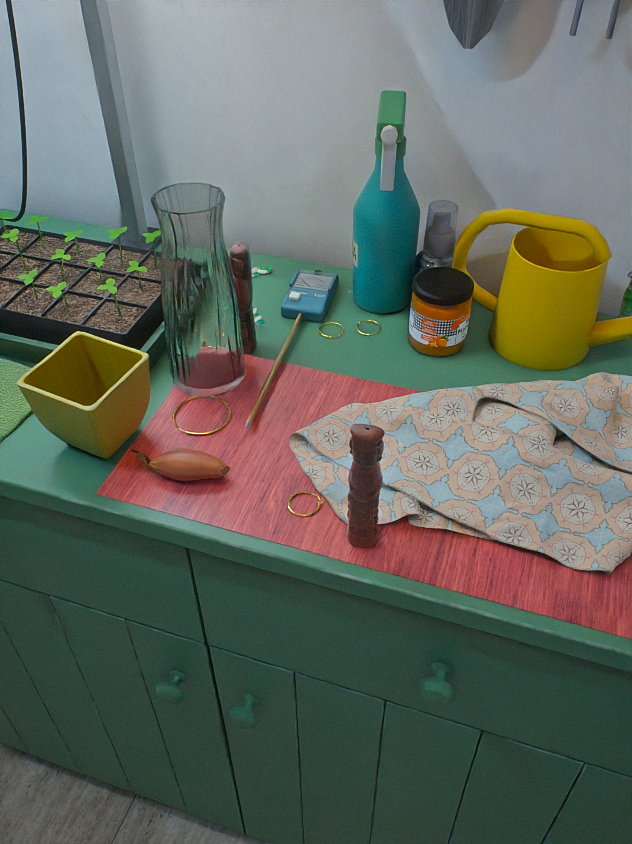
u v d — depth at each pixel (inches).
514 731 29.13
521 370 32.93
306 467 28.66
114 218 42.83
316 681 31.67
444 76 32.12
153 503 27.57
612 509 26.40
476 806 34.47
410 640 27.36
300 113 35.25
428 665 28.05
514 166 33.63
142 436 30.11
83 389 30.27
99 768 48.77
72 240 37.51
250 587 28.54
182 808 48.58
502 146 33.23
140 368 27.92
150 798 49.39
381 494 27.55
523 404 29.63
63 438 28.94
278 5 32.43
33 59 37.93
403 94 30.32
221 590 29.37
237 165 38.09
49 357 28.21
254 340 33.60
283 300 35.87
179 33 34.64
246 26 33.45
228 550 26.52
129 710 40.58
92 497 27.84
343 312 36.18
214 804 46.05
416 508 26.49
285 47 33.49
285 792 40.98
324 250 39.69
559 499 26.79
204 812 47.67
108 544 29.89
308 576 25.96
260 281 38.19
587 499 26.62
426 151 34.48
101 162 40.64
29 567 33.42
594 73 30.20
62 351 28.72
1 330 34.03
